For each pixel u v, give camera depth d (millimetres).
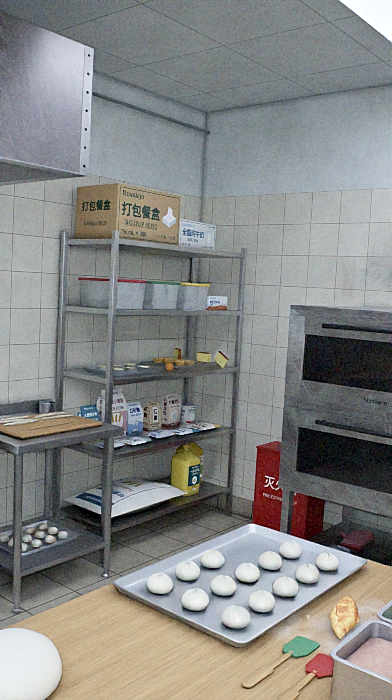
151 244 3673
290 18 2912
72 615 1450
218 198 4585
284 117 4216
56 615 1445
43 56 2362
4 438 3032
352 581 1699
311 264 4139
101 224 3609
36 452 3773
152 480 4266
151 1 2810
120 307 3737
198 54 3445
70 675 1222
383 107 3787
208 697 1178
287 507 3393
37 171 2768
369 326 3007
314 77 3713
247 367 4487
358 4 2666
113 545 3913
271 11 2849
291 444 3300
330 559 1744
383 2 2630
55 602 3166
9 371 3576
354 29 2989
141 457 4465
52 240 3709
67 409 3921
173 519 4411
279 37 3146
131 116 4074
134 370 3845
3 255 3472
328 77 3697
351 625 1418
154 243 3691
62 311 3767
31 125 2357
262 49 3320
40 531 3438
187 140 4497
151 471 4558
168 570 1709
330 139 4015
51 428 3181
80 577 3457
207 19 2976
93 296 3989
